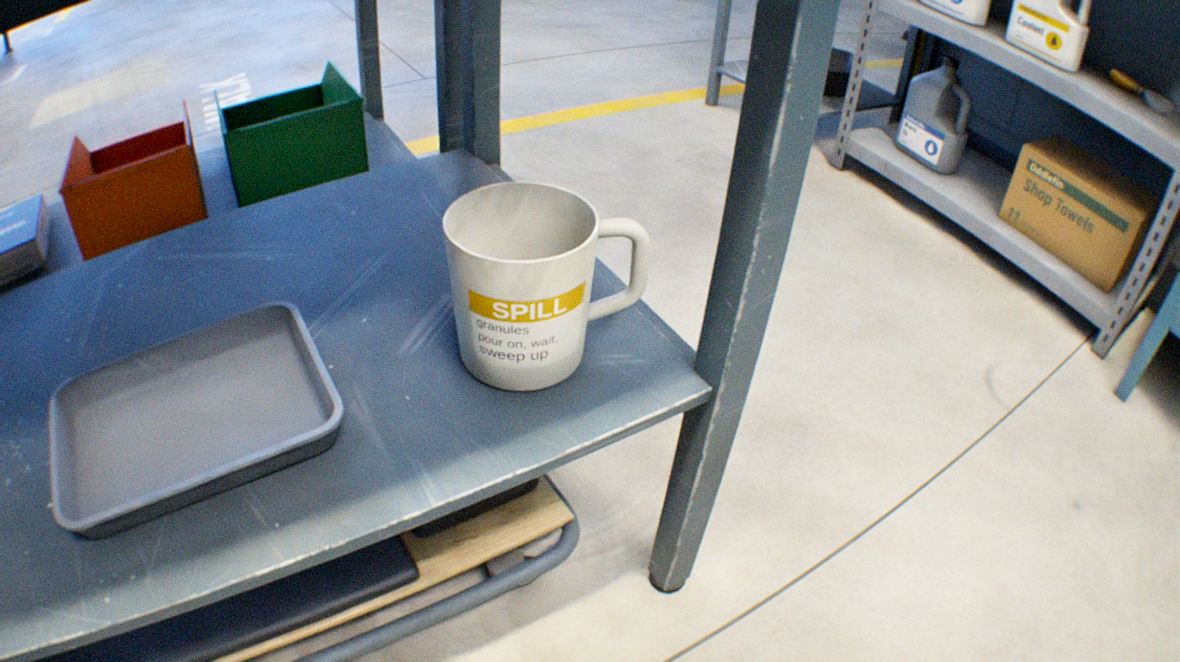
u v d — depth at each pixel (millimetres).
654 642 771
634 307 678
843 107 1676
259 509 469
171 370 558
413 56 2301
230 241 735
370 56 1293
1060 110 1476
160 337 603
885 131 1775
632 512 919
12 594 365
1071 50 1143
